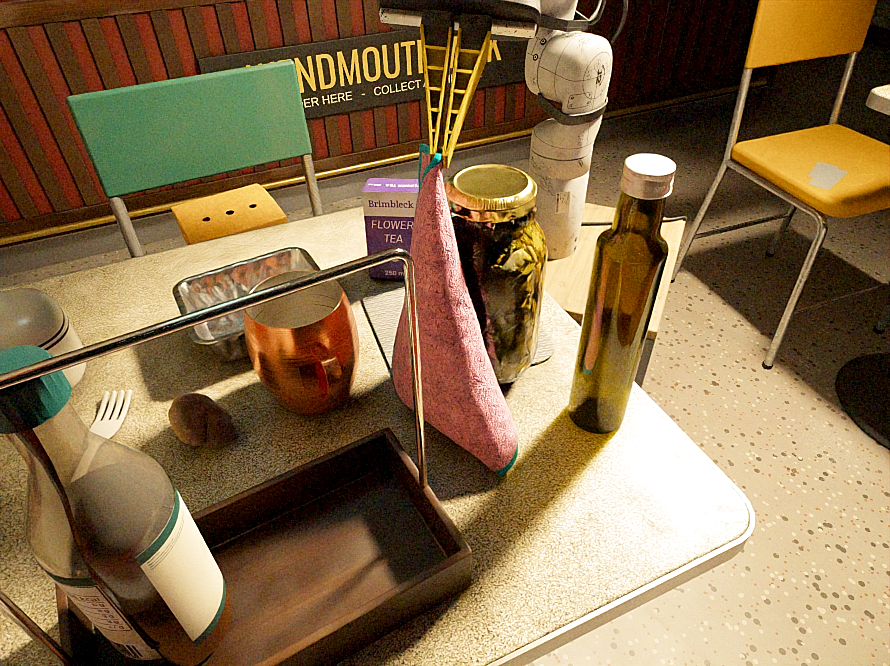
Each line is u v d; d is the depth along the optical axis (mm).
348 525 449
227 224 936
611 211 1088
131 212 1994
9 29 1617
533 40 804
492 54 2220
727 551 440
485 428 465
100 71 1759
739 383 1578
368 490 472
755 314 1792
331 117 2124
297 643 348
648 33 2461
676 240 1011
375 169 2349
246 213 957
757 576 1181
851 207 1329
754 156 1519
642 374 891
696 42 2588
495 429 468
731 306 1823
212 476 493
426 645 389
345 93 2081
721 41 2653
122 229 1063
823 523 1266
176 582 325
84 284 702
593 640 1096
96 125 964
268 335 467
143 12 1725
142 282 703
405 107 2216
